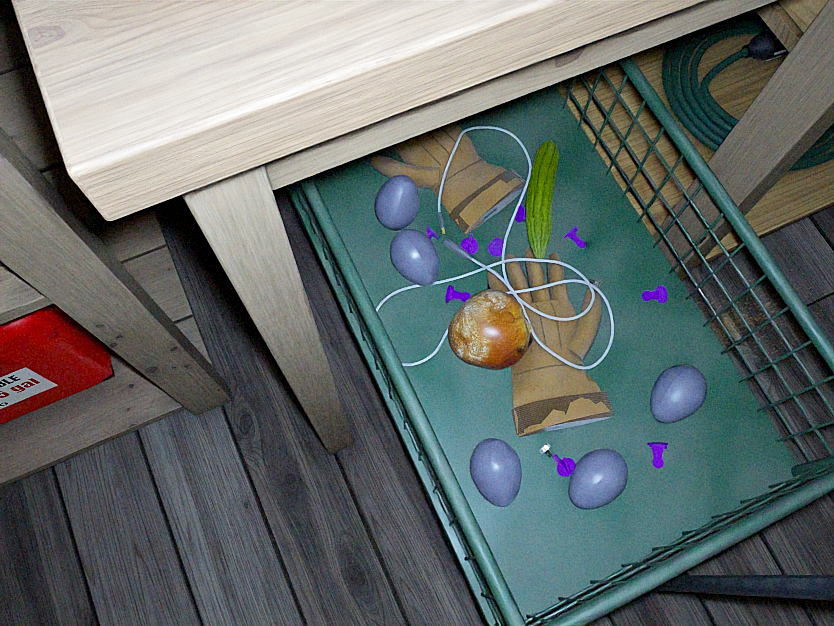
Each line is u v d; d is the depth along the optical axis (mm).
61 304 666
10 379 927
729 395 874
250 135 285
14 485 1087
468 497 822
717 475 838
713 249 1062
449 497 645
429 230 925
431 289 916
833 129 1132
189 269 1224
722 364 889
